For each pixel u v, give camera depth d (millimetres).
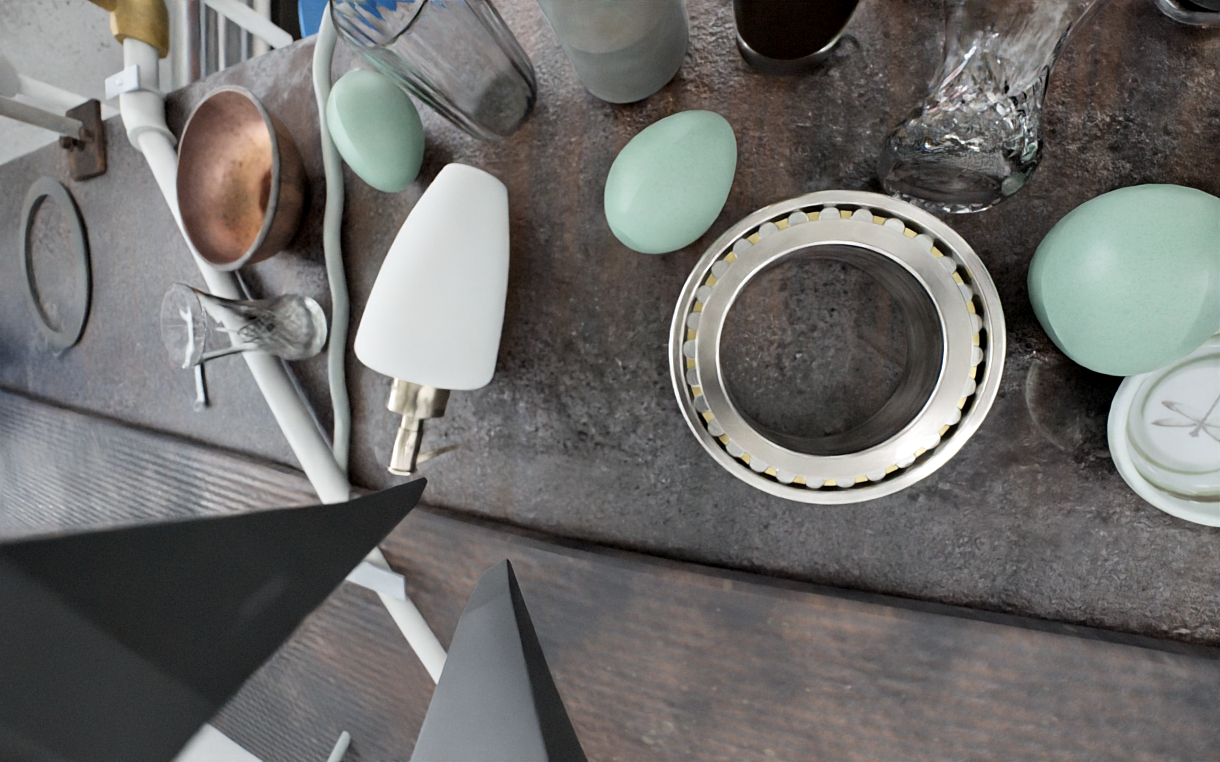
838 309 195
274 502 333
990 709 174
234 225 319
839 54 181
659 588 223
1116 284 121
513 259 250
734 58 196
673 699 229
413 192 269
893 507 196
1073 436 167
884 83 176
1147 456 151
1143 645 156
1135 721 155
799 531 213
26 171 486
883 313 189
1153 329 119
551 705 68
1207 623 156
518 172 242
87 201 432
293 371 330
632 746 242
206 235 304
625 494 243
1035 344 169
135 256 404
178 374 397
